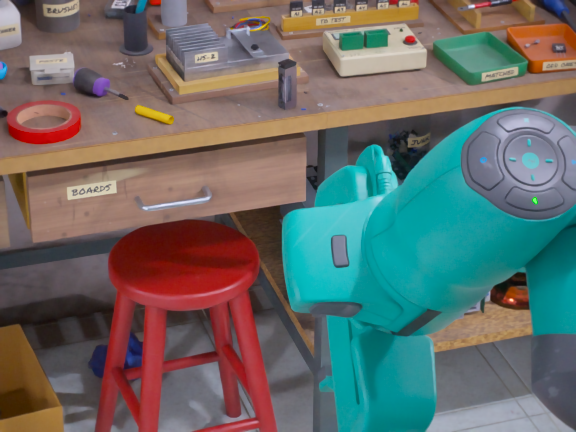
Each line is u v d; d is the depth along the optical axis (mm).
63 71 2529
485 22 2730
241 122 2427
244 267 2715
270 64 2526
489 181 914
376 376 1066
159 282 2676
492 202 913
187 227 2829
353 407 1097
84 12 2786
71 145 2363
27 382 3121
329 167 2575
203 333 3349
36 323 3380
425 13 2784
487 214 916
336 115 2459
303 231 1032
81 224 2464
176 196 2491
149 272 2704
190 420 3096
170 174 2470
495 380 3207
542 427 3077
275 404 3140
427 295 1002
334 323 1136
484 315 2893
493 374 3225
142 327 3368
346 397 1109
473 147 925
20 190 2504
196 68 2484
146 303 2659
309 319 2882
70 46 2664
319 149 2587
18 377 3150
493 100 2533
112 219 2477
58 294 3369
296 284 1020
